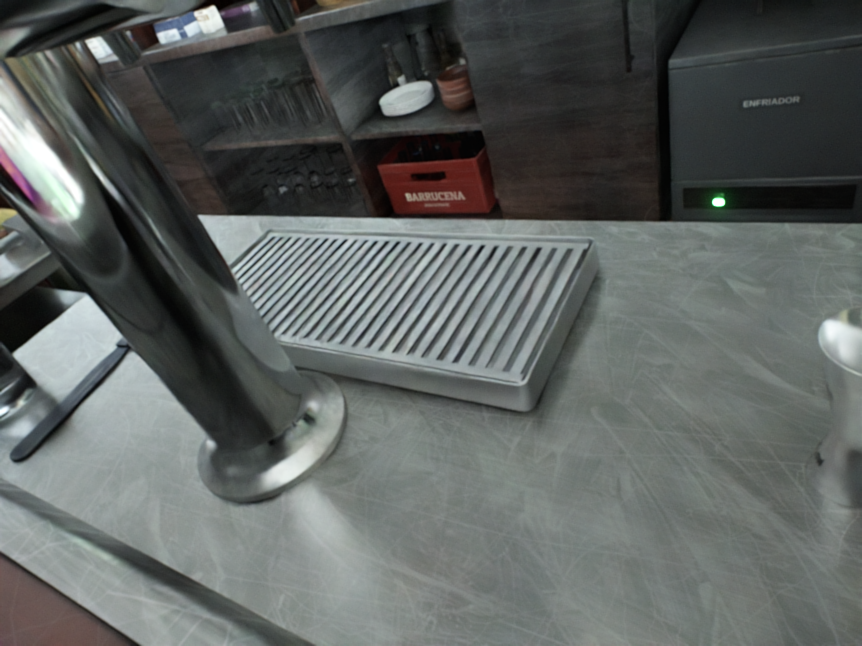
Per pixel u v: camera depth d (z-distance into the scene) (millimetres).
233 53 2500
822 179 1401
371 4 1584
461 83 1784
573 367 419
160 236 319
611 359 414
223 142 2369
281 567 365
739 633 268
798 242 448
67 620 142
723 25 1439
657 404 374
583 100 1494
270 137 2236
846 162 1352
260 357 388
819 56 1240
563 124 1564
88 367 621
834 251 430
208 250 350
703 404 364
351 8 1620
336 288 589
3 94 259
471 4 1461
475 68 1571
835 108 1290
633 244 505
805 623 264
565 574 310
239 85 2543
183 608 135
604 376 404
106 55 2368
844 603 265
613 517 326
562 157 1632
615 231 527
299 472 411
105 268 313
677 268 465
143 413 530
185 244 332
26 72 260
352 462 412
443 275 506
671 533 310
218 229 799
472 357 418
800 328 386
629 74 1400
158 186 317
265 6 316
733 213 1556
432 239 558
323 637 323
